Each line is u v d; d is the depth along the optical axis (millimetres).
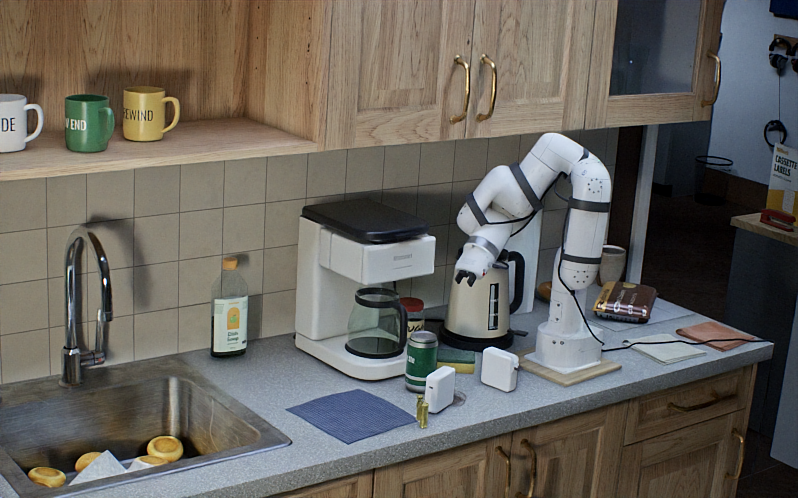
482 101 2700
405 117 2587
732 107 8519
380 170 2986
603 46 2875
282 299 2917
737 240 4805
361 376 2690
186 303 2763
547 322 2892
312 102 2470
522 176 2712
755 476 4445
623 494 2956
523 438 2684
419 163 3051
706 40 3087
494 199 2736
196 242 2736
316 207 2761
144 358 2735
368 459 2376
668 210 8250
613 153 3455
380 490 2473
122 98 2508
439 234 3152
